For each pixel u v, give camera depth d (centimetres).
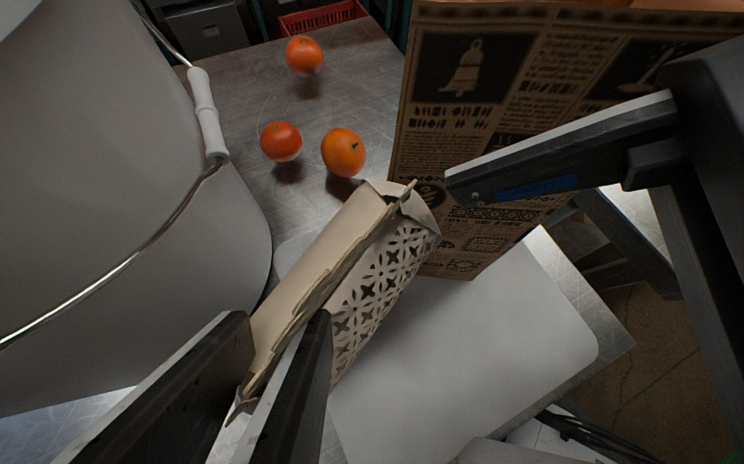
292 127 32.1
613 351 30.0
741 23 8.5
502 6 8.3
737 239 5.3
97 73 9.9
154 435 5.1
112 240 11.7
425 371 28.3
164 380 5.9
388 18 182.8
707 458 101.1
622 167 7.7
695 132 6.0
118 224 11.7
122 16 11.7
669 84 6.7
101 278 9.9
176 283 16.5
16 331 8.0
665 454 101.1
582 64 9.7
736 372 6.1
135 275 13.5
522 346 29.6
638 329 118.9
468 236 22.0
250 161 38.4
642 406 107.1
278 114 42.1
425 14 8.4
